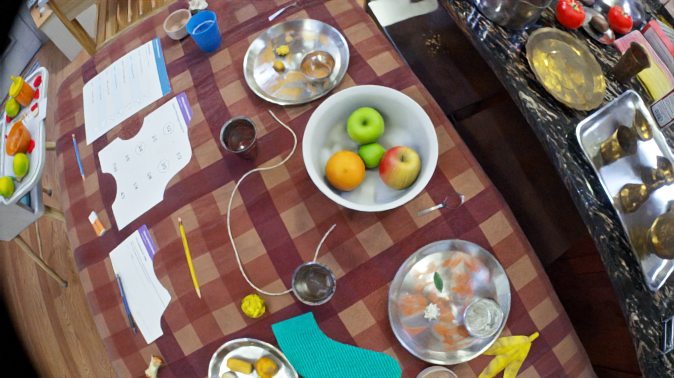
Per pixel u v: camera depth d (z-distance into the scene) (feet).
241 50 2.499
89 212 2.013
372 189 2.213
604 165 1.801
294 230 2.123
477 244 2.165
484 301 1.995
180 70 2.423
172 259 1.988
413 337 1.960
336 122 2.254
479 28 2.038
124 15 3.776
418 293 2.045
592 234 1.743
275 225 2.124
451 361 1.870
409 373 1.896
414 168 2.016
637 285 1.593
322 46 2.532
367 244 2.126
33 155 2.130
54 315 3.703
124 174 2.136
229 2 2.658
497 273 2.074
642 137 1.833
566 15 1.982
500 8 1.921
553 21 2.141
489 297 2.057
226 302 1.951
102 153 2.169
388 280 2.068
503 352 1.923
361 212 2.181
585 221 1.772
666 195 1.780
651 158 1.855
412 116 2.138
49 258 3.998
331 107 2.095
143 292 1.904
